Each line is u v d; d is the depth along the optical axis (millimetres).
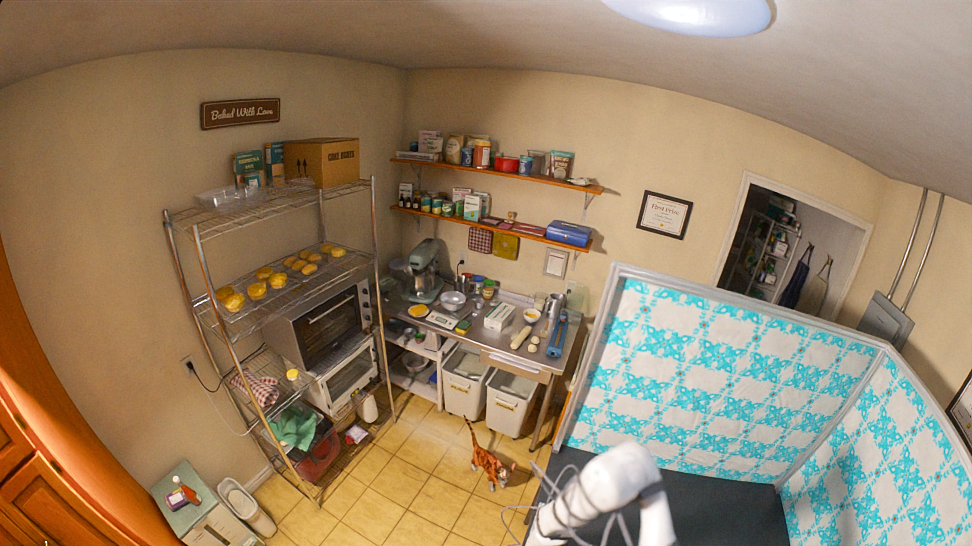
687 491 1063
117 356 705
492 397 2055
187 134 848
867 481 503
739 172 1481
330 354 1667
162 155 773
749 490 1017
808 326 729
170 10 358
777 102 926
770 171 1395
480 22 905
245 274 1309
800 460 913
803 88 649
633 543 880
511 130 1909
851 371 723
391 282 2225
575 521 535
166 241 890
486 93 1864
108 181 577
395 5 735
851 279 1328
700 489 1064
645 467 426
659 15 511
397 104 2027
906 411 444
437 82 1942
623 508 1017
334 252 1518
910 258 820
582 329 2271
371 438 1972
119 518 344
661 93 1493
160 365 918
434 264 2285
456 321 1963
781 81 693
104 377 636
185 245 983
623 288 940
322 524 1437
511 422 2094
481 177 2111
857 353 695
